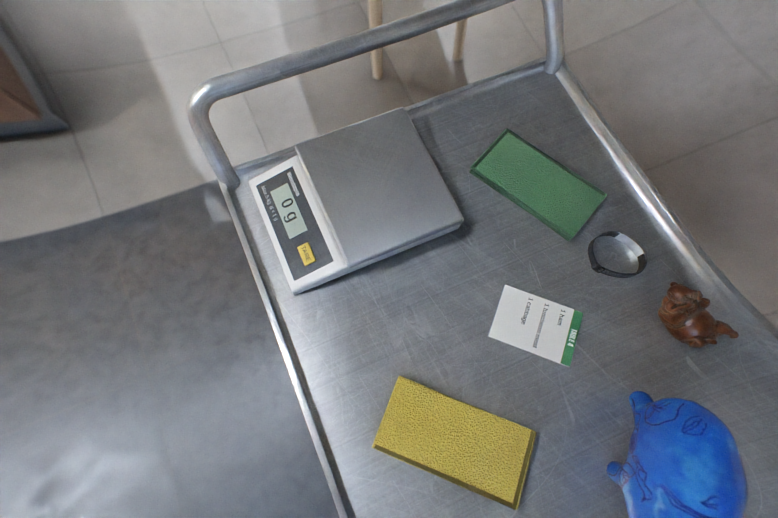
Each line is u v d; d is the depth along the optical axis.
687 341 0.514
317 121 1.635
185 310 1.392
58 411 1.295
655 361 0.530
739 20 1.794
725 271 1.479
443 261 0.564
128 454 1.259
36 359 1.339
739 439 0.507
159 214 1.497
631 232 0.584
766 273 1.480
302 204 0.547
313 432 0.480
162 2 1.781
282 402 1.309
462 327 0.537
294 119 1.635
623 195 0.602
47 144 1.567
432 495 0.477
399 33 0.564
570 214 0.572
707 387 0.522
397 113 0.571
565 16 1.821
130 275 1.425
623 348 0.534
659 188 1.576
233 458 1.258
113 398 1.305
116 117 1.614
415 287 0.552
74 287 1.409
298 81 1.691
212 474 1.245
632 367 0.527
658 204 0.586
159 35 1.735
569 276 0.562
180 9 1.777
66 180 1.527
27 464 1.258
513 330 0.535
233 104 1.649
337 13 1.803
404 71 1.719
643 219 0.591
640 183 0.600
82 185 1.523
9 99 1.407
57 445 1.269
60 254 1.443
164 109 1.632
